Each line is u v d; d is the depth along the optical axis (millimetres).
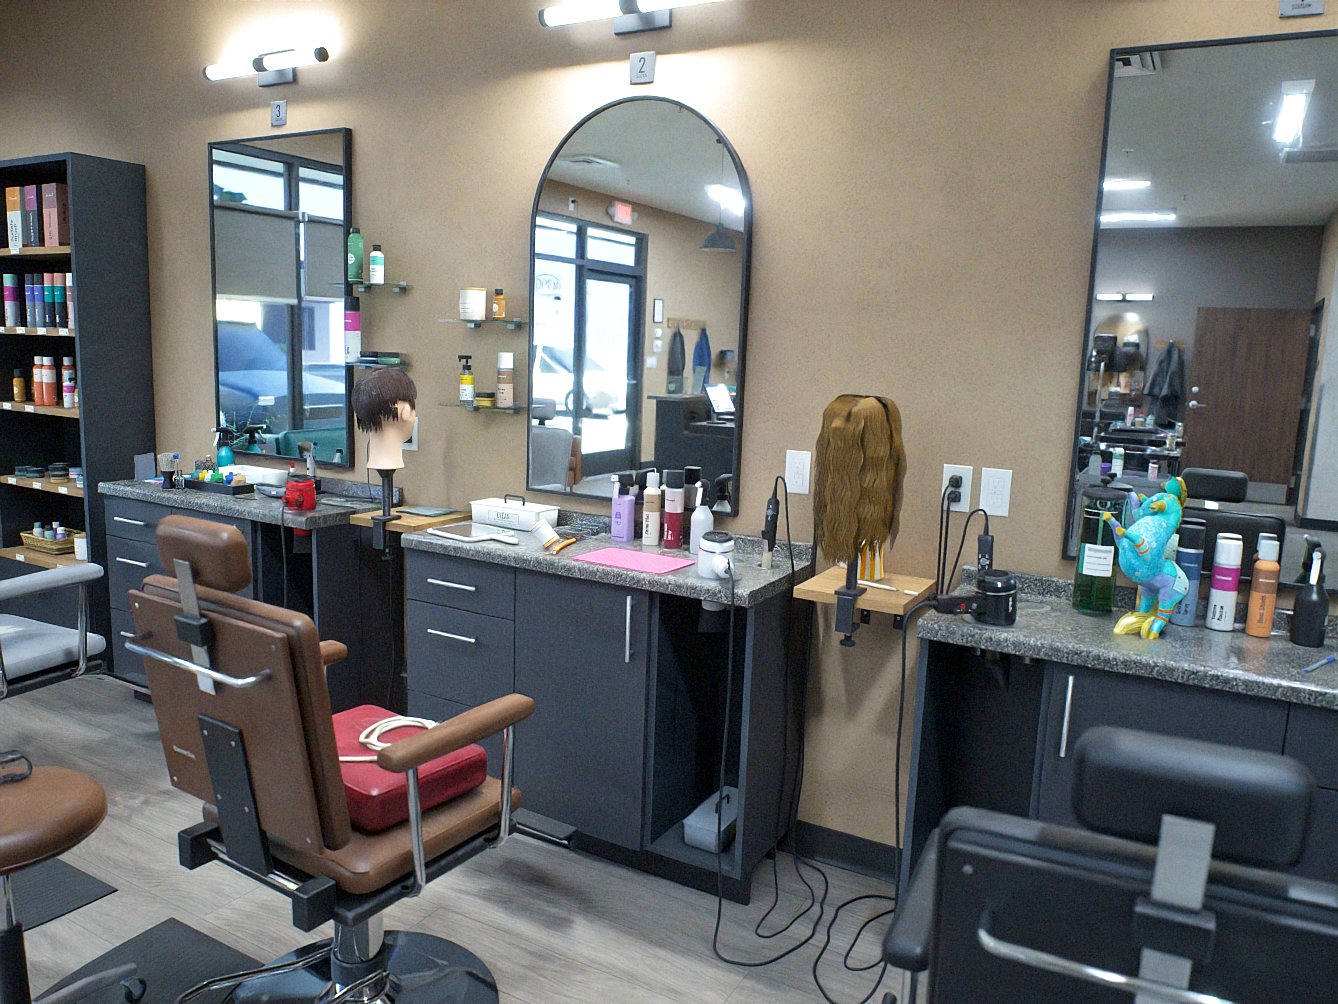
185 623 1622
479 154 3054
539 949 2312
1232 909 925
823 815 2750
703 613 2479
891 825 2654
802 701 2645
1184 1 2090
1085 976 949
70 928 2308
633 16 2717
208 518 3293
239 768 1692
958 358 2418
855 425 2173
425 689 2891
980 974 1062
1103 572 2186
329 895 1706
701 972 2249
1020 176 2297
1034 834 1024
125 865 2594
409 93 3161
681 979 2222
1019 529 2396
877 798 2664
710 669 2792
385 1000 2022
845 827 2721
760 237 2633
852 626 2332
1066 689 2001
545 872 2653
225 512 3213
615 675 2549
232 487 3383
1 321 4067
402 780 1840
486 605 2735
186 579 1607
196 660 1661
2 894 1778
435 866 1867
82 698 3747
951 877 1043
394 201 3247
